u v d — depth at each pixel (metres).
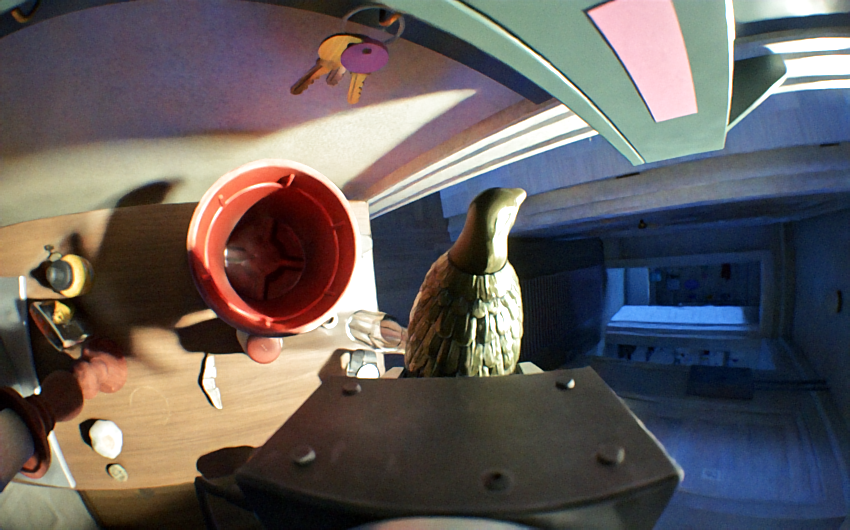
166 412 0.258
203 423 0.288
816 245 0.830
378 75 0.182
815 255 0.857
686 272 3.567
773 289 1.509
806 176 0.302
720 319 2.202
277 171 0.244
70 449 0.138
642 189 0.789
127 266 0.243
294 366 0.379
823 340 0.665
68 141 0.105
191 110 0.161
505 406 0.078
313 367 0.396
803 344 1.006
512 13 0.056
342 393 0.092
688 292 3.550
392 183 0.418
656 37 0.053
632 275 3.818
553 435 0.061
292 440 0.065
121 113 0.121
